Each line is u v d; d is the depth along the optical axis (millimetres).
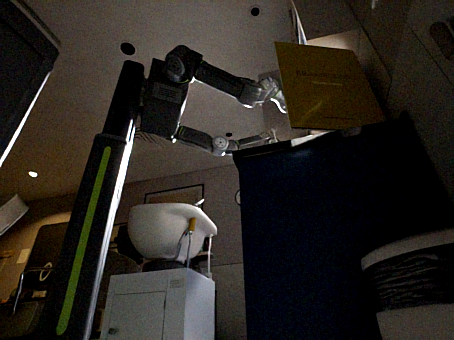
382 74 1079
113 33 2312
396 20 884
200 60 1063
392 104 1038
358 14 1238
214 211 3763
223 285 3202
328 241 777
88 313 640
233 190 3862
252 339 697
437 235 431
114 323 1280
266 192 910
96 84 2762
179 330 1192
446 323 385
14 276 4072
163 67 1145
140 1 2100
